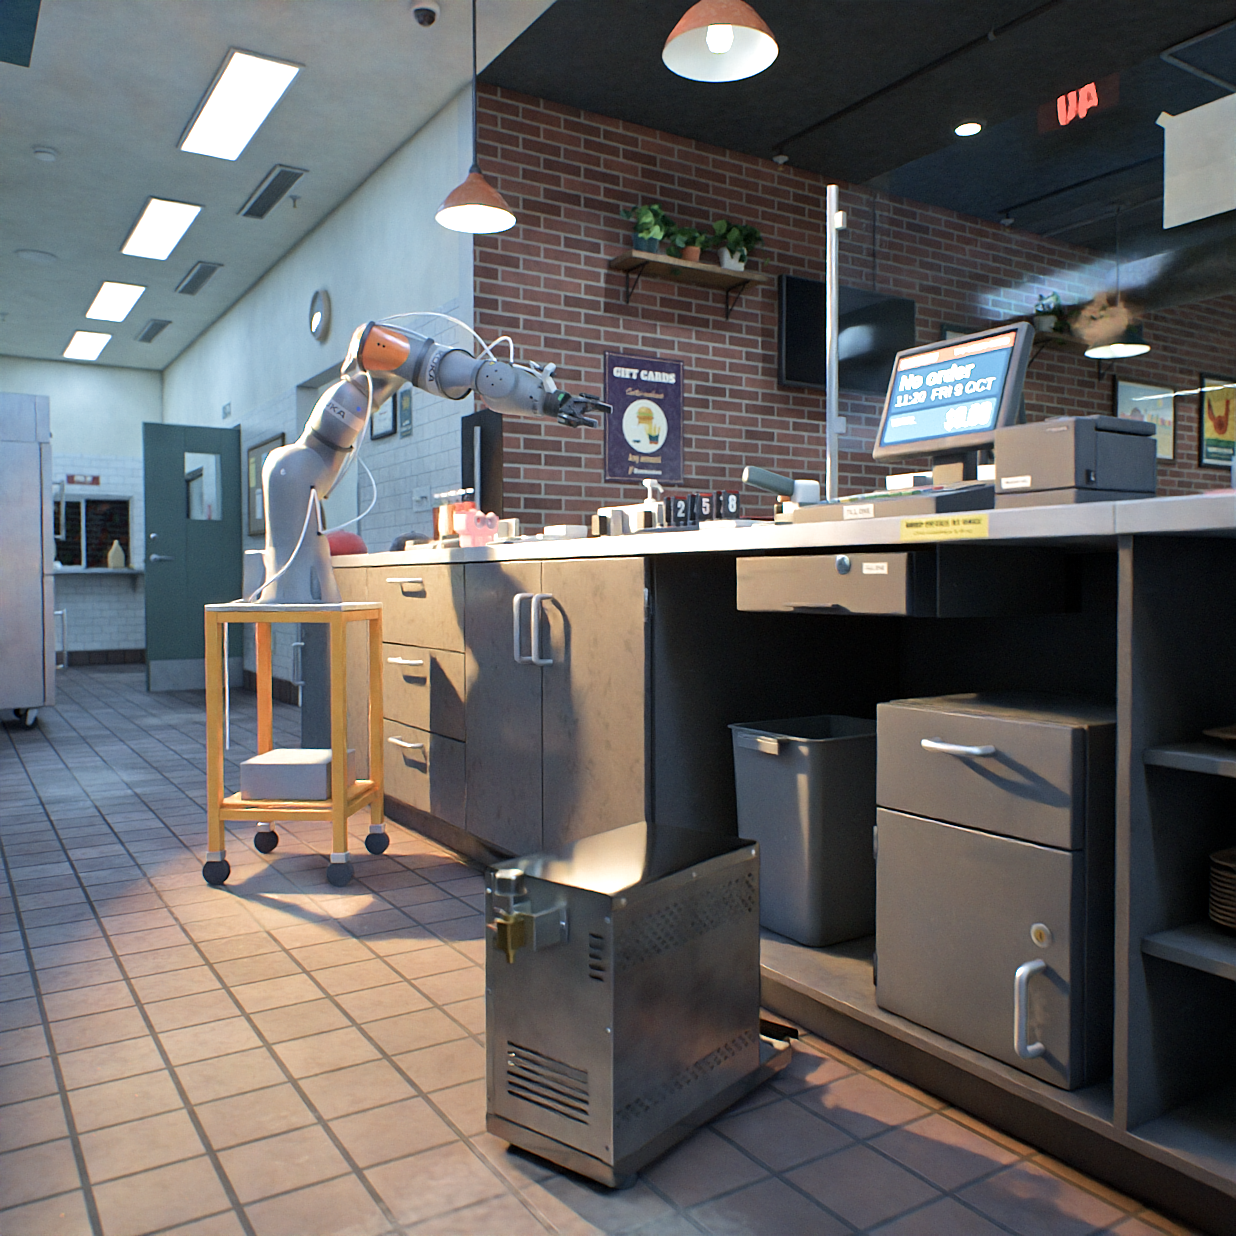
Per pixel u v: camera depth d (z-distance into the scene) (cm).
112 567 1059.0
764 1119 162.4
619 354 510.9
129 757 502.6
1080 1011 146.3
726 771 232.9
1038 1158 151.3
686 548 208.8
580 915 143.1
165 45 437.3
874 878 210.4
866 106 494.9
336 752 285.5
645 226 496.7
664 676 223.6
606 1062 140.7
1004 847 153.5
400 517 547.5
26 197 608.9
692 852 161.0
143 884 290.2
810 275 575.5
